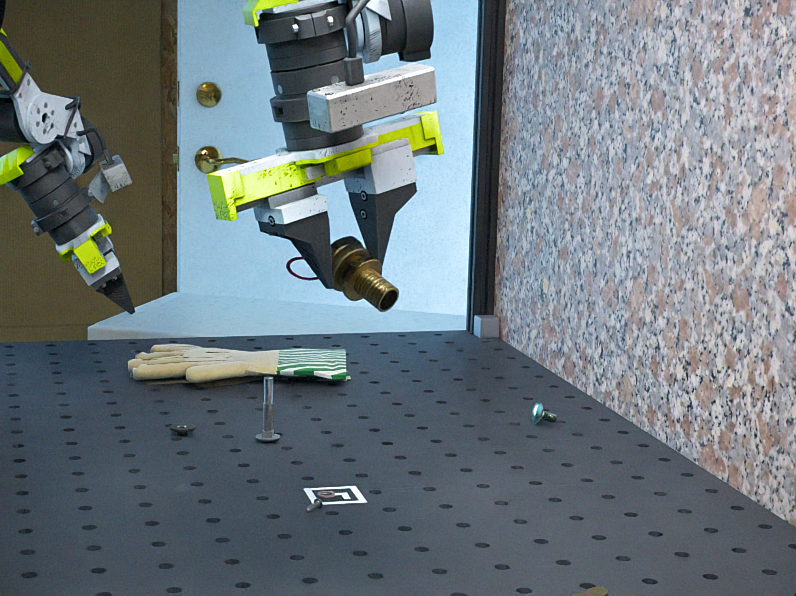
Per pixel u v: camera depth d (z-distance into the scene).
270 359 1.767
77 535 1.230
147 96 4.349
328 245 1.084
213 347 1.815
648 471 1.452
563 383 1.797
